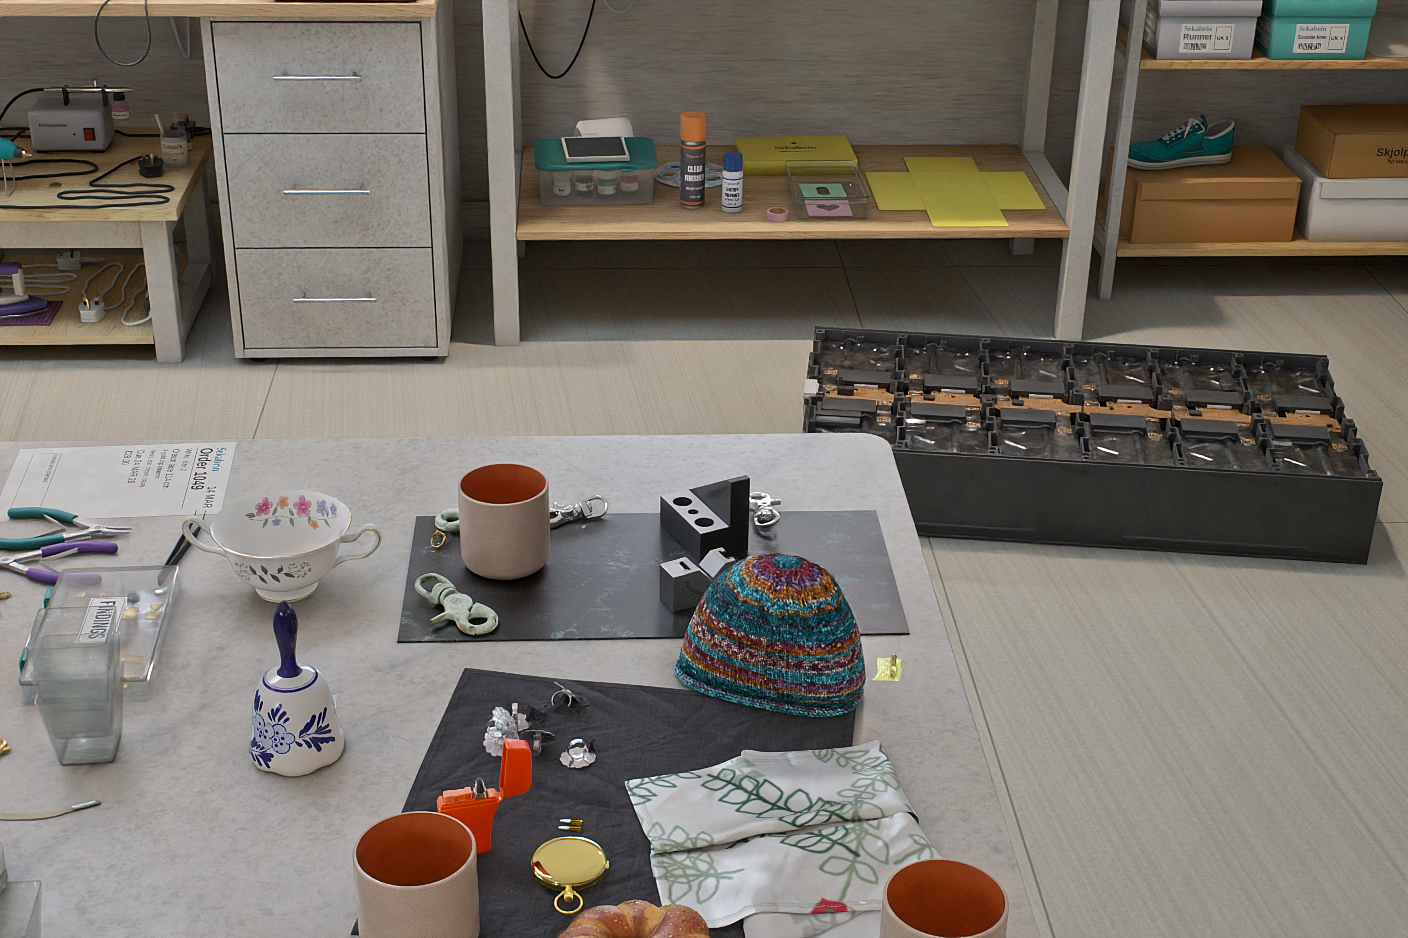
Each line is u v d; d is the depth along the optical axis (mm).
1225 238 4274
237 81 3639
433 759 1496
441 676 1598
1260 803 2707
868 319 4174
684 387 3859
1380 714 2903
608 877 1378
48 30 4263
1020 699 2921
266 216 3764
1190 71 4453
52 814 1430
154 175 3880
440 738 1521
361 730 1530
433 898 1250
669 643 1648
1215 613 3146
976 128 4487
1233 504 3265
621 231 3916
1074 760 2788
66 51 4286
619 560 1764
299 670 1472
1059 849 2611
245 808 1441
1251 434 3411
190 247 4216
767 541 1799
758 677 1540
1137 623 3115
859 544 1797
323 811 1439
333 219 3775
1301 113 4365
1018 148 4419
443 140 3879
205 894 1356
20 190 3804
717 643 1545
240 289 3831
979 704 2908
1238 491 3253
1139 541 3314
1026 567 3264
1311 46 4052
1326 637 3088
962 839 1423
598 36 4338
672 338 4068
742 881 1361
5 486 1870
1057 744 2822
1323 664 3020
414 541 1788
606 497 1872
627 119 4269
